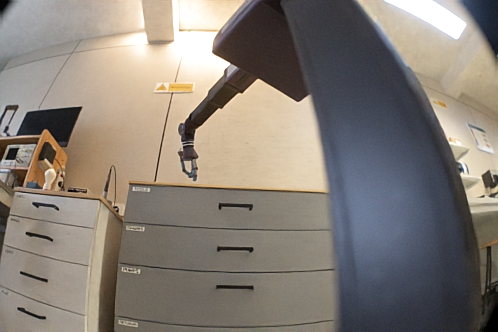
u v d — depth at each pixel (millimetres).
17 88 1911
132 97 1892
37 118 1518
